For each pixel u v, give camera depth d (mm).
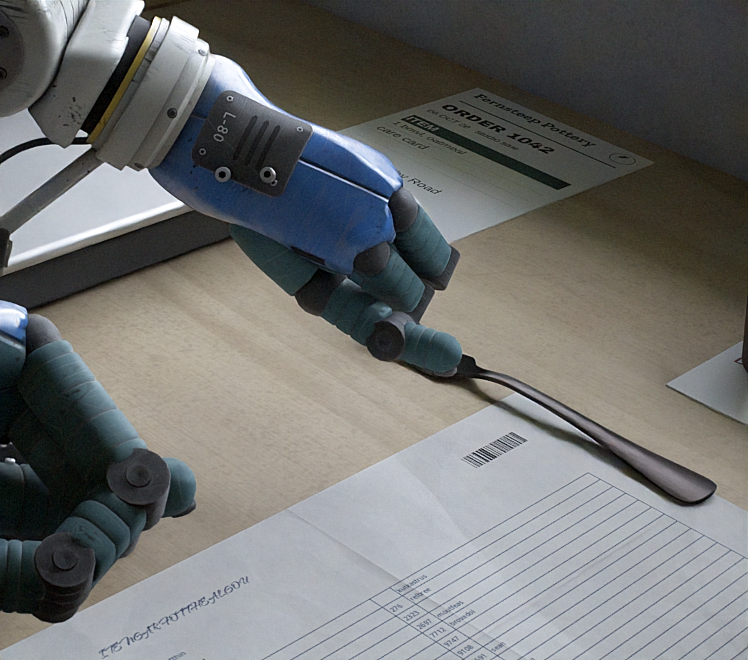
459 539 738
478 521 751
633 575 724
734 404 850
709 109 1101
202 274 929
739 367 882
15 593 444
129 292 906
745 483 792
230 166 734
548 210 1030
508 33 1196
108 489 456
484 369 851
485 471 785
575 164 1088
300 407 822
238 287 919
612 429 825
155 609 683
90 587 451
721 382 868
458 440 805
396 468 782
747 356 872
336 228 726
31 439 484
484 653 674
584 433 809
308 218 729
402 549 729
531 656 674
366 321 742
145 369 841
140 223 892
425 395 839
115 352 852
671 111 1121
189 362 850
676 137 1123
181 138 740
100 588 693
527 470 788
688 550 742
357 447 796
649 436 822
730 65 1082
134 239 905
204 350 861
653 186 1071
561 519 756
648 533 751
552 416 829
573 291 944
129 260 908
